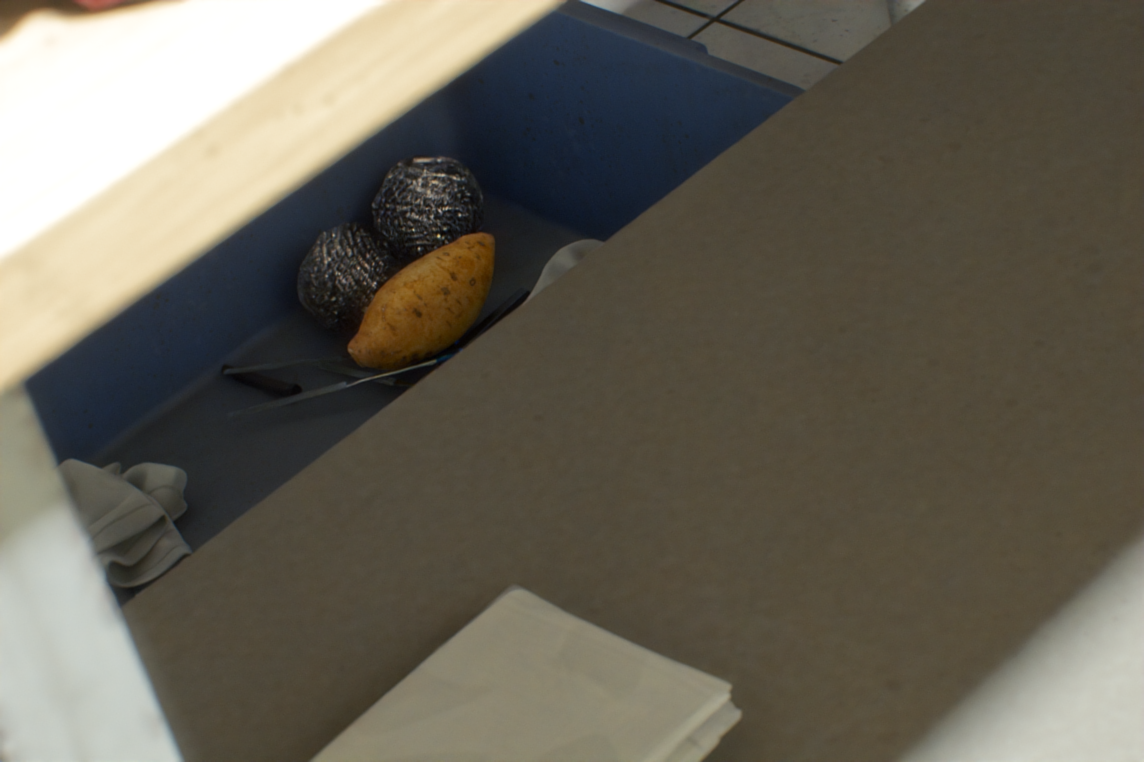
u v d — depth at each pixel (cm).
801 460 121.2
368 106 60.1
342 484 126.6
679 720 107.5
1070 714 106.8
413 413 129.4
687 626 115.0
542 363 130.2
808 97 142.1
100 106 58.0
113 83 58.6
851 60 143.8
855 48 222.5
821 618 113.7
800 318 128.7
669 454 123.4
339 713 115.4
